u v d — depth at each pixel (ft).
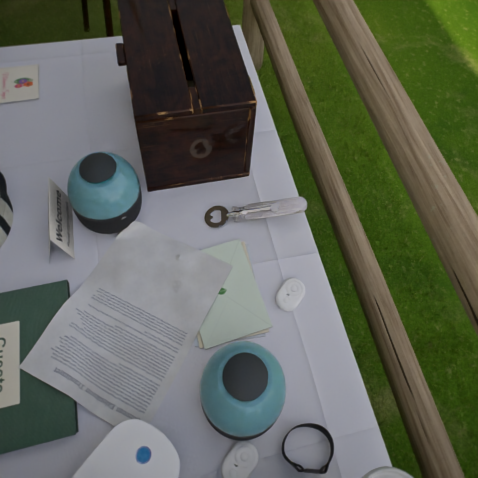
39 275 2.495
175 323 2.409
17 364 2.189
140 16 2.721
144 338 2.358
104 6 5.341
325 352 2.390
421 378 3.631
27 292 2.375
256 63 7.042
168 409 2.194
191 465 2.080
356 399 2.280
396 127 3.144
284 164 3.009
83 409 2.168
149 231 2.677
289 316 2.476
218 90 2.451
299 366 2.343
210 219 2.740
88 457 1.890
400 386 3.676
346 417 2.233
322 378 2.320
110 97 3.205
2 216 2.531
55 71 3.296
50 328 2.280
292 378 2.310
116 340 2.343
